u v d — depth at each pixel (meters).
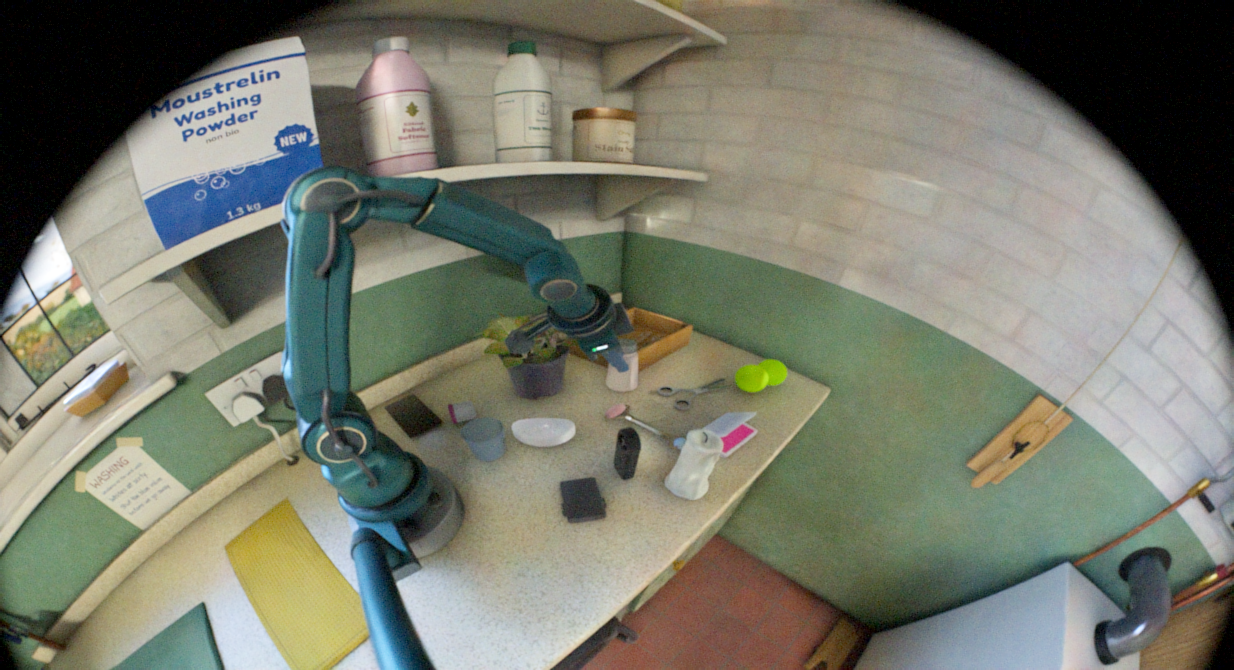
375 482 0.306
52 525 0.162
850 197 0.402
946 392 0.533
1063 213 0.169
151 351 0.244
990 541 0.618
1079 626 0.334
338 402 0.252
